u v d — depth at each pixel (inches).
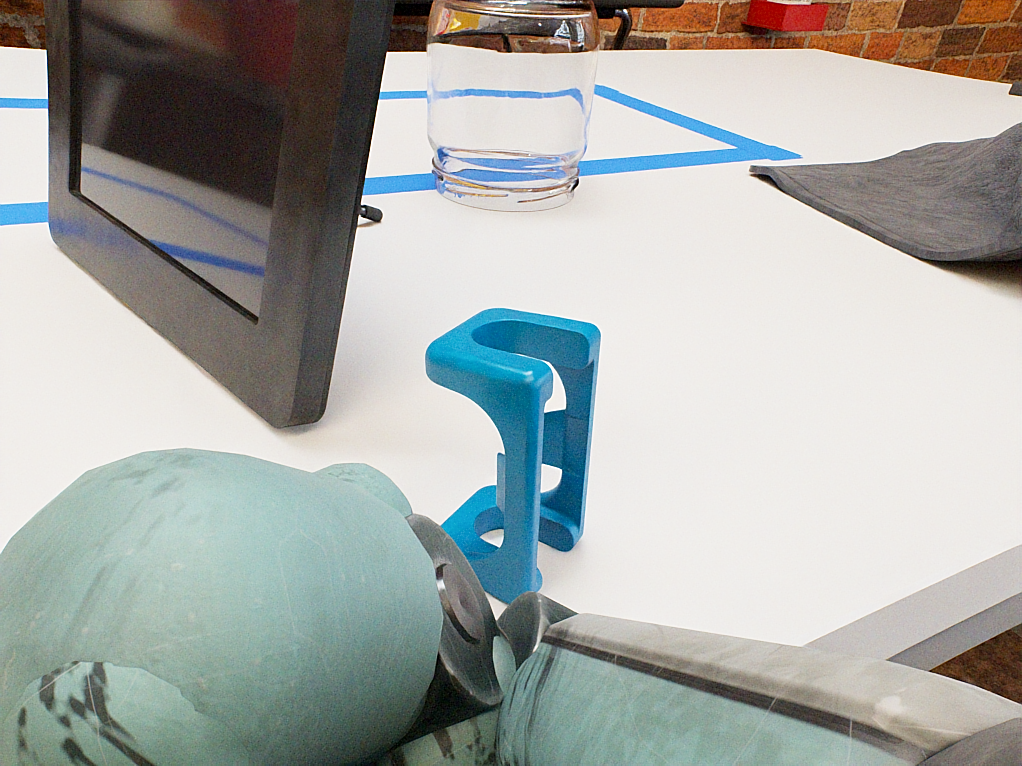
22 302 10.77
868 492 8.30
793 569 7.21
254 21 7.84
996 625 10.37
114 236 10.69
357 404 9.13
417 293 11.91
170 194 9.57
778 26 68.93
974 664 43.68
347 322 10.92
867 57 82.56
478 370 5.55
